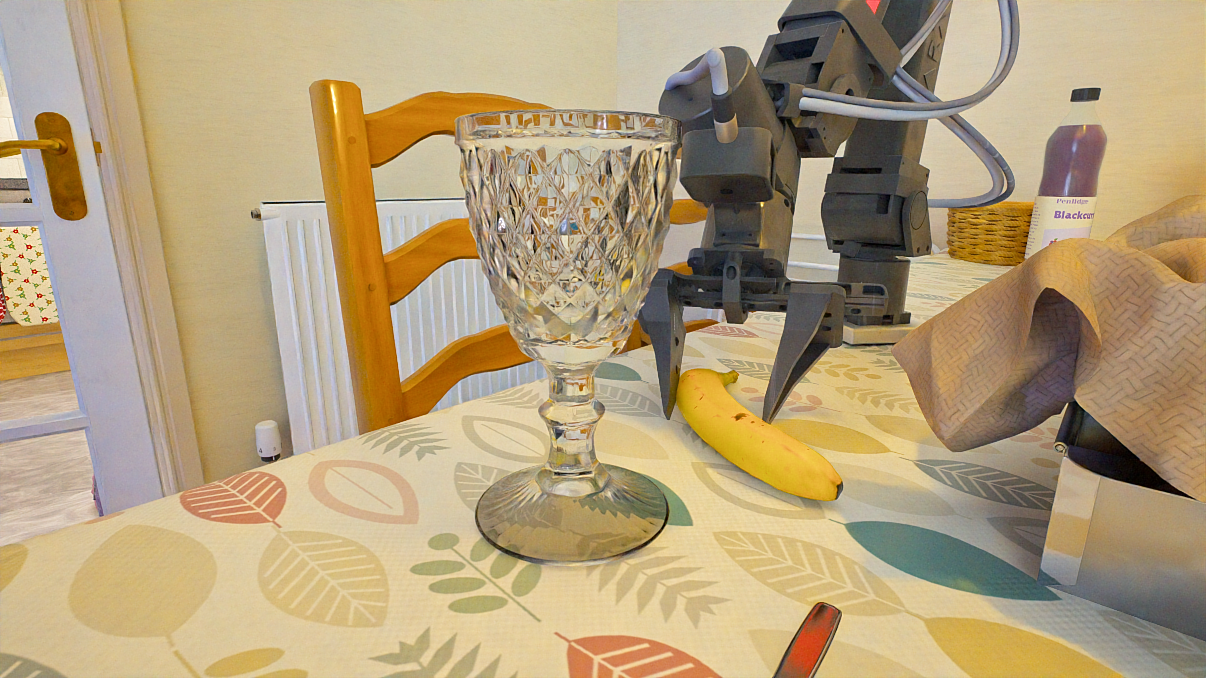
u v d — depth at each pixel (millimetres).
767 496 286
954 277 933
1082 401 201
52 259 977
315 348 1355
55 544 242
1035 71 1202
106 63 1074
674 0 1757
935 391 232
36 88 925
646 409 392
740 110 356
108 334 1036
